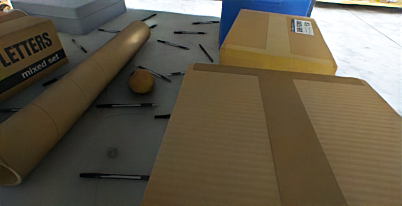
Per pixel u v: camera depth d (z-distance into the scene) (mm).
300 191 156
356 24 1981
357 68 1260
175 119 211
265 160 178
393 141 203
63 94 419
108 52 571
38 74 580
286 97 251
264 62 399
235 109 229
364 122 223
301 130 208
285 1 669
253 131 204
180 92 248
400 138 207
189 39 876
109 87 577
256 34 471
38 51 570
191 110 224
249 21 544
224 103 236
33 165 347
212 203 146
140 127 464
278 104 239
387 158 186
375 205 152
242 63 414
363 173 172
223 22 735
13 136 329
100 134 442
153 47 796
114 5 1021
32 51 554
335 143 197
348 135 206
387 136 208
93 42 804
